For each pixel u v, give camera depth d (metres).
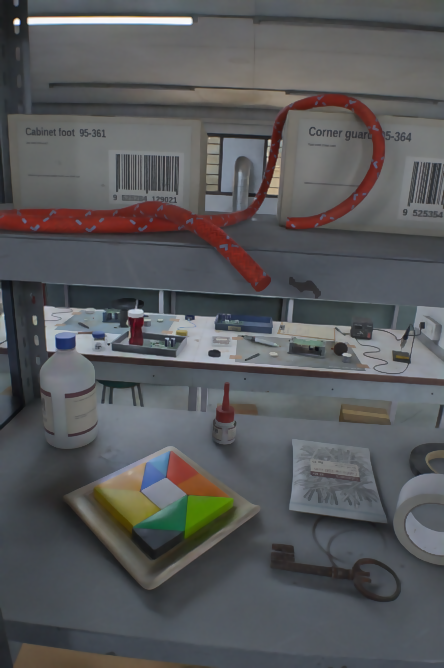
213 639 0.384
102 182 0.453
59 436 0.647
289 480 0.614
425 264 0.265
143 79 3.133
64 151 0.444
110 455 0.649
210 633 0.389
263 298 4.642
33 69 2.917
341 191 0.427
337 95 0.407
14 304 0.721
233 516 0.525
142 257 0.275
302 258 0.269
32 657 0.658
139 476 0.554
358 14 1.777
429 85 2.808
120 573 0.448
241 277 0.275
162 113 4.149
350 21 1.848
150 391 3.491
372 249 0.292
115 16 1.904
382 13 1.746
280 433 0.734
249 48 2.326
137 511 0.498
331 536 0.513
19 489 0.564
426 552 0.476
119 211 0.346
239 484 0.600
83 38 2.258
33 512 0.525
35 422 0.726
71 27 2.094
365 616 0.412
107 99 3.929
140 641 0.383
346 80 2.858
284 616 0.409
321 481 0.583
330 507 0.546
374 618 0.410
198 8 1.819
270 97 3.544
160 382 2.057
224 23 1.980
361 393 2.005
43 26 2.083
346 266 0.268
